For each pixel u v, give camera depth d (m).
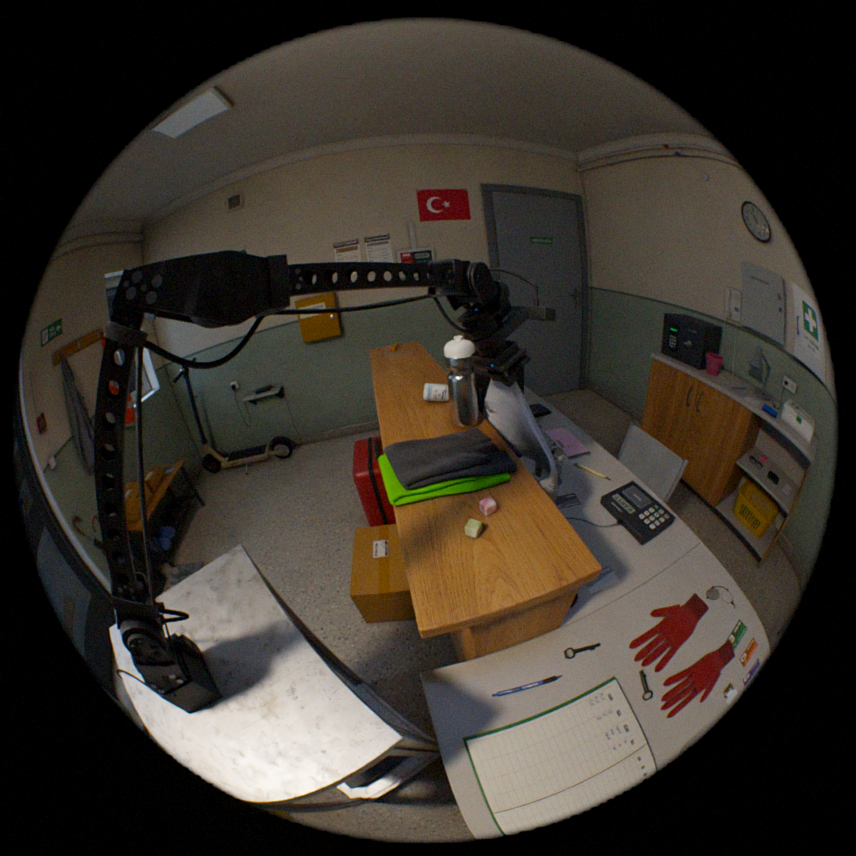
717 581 0.450
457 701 0.414
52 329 0.619
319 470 2.484
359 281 0.322
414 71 0.763
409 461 0.639
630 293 2.207
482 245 2.375
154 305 0.155
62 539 0.704
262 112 0.842
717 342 1.367
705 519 1.368
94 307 1.111
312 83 0.705
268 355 2.454
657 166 1.188
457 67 0.718
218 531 1.892
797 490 0.710
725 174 0.533
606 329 2.701
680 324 1.492
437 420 0.844
